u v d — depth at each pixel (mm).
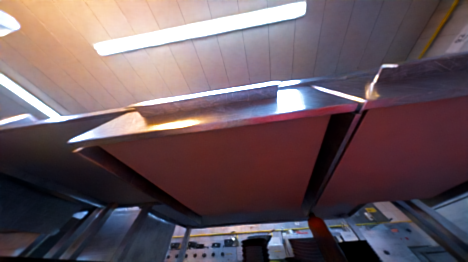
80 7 1330
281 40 1567
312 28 1498
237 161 255
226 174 287
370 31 1531
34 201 546
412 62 179
